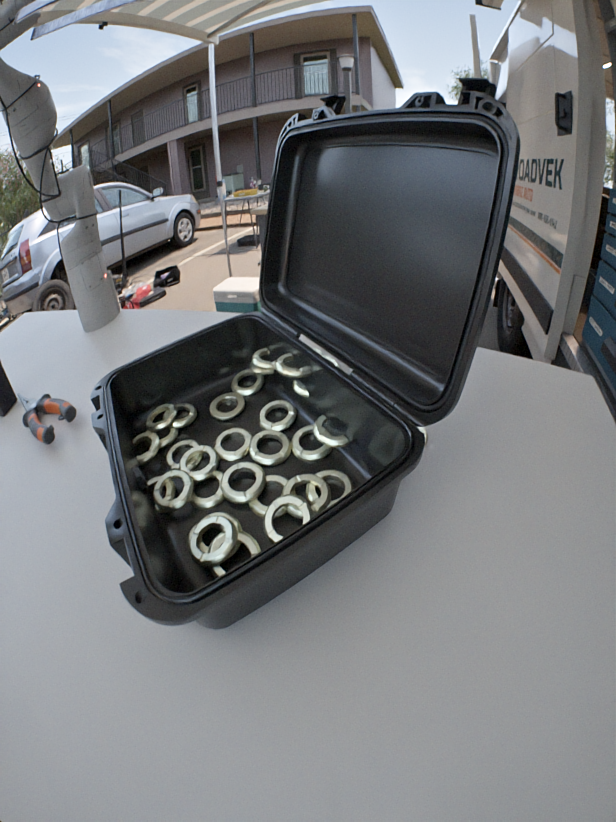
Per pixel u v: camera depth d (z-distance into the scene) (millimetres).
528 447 291
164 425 313
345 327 303
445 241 205
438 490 265
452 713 132
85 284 506
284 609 197
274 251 351
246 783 103
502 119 123
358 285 283
